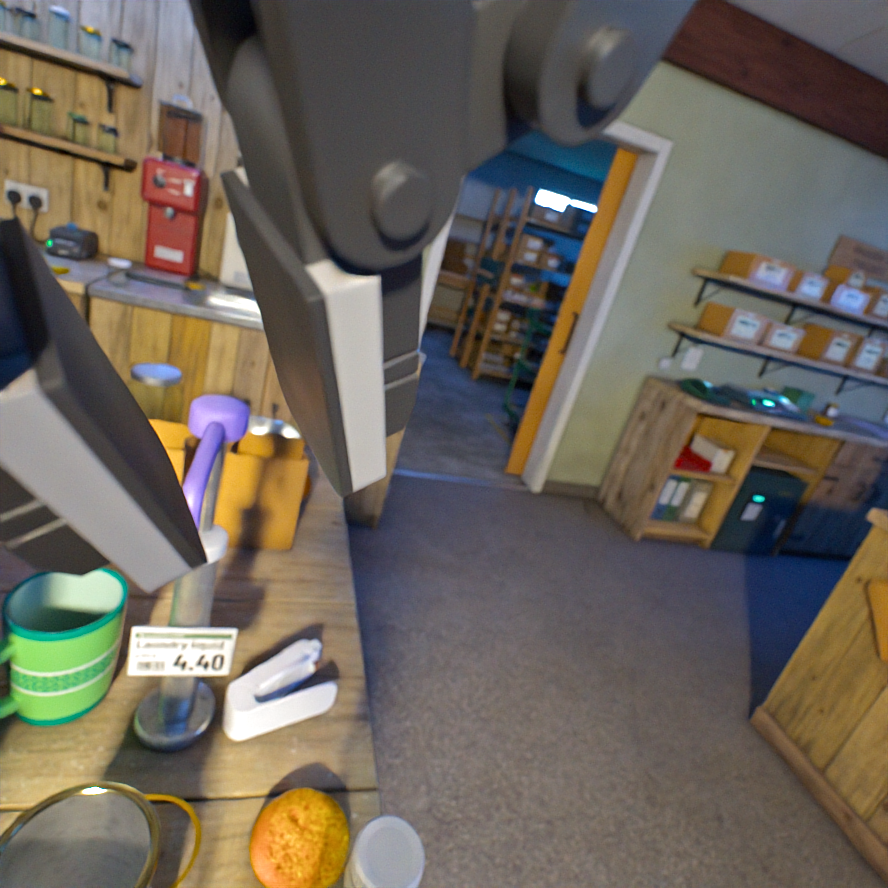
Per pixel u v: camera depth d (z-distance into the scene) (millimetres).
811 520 3352
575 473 3413
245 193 52
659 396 3122
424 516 2738
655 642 2274
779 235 3082
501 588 2336
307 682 572
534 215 5212
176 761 465
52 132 2133
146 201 2067
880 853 1530
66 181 2204
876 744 1609
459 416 4428
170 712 477
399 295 54
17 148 2127
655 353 3199
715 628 2496
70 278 1838
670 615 2495
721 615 2615
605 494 3437
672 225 2908
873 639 1664
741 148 2831
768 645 2482
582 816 1470
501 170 7725
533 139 6484
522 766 1562
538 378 3300
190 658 452
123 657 544
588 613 2337
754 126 2801
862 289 3101
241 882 398
